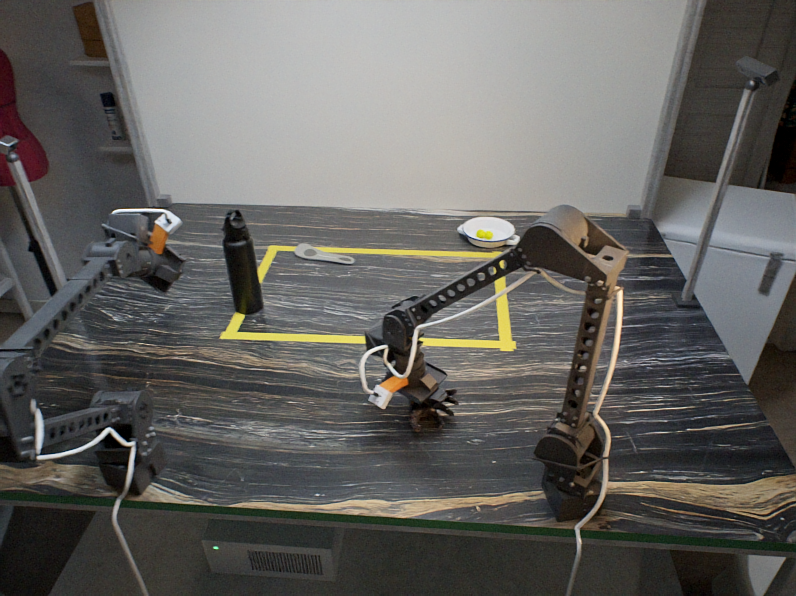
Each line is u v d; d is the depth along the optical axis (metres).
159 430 1.320
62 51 2.469
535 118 1.978
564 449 1.039
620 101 1.925
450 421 1.328
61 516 2.213
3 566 2.016
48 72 2.525
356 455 1.253
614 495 1.161
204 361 1.510
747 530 1.094
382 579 1.750
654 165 1.991
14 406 0.775
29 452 0.799
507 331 1.589
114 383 1.449
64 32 2.425
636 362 1.479
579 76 1.893
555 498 1.111
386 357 1.222
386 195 2.180
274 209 2.213
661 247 1.937
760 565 1.698
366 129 2.049
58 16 2.392
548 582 1.734
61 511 2.231
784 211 2.268
